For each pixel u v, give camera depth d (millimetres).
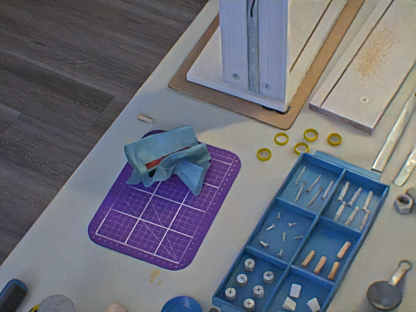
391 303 1336
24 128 2547
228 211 1456
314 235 1417
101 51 2712
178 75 1629
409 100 1575
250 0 1410
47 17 2809
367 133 1537
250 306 1335
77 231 1447
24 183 2433
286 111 1567
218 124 1564
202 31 1699
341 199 1449
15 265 1414
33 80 2654
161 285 1381
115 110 2571
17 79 2660
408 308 1339
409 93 1585
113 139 1555
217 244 1420
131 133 1561
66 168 2457
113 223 1449
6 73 2676
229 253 1409
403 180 1475
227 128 1558
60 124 2550
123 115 1586
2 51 2731
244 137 1544
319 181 1478
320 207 1447
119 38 2740
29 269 1409
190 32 1699
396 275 1355
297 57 1621
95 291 1380
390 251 1398
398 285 1362
